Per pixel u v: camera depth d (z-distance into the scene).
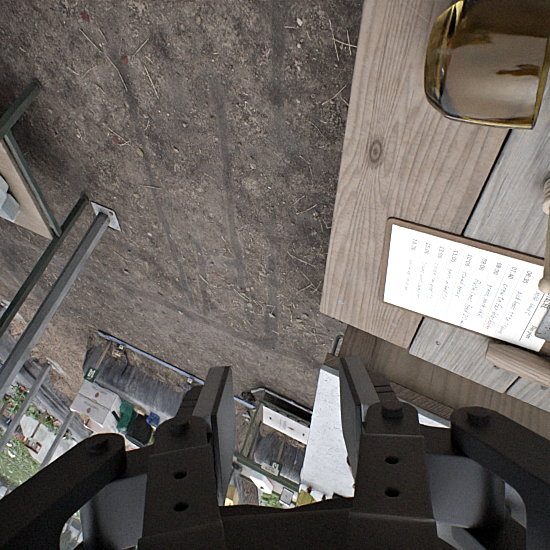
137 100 1.944
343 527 0.081
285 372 3.236
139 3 1.603
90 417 4.207
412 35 0.437
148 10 1.608
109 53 1.825
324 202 1.911
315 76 1.520
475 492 0.106
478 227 0.561
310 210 1.979
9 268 4.114
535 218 0.520
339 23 1.365
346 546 0.064
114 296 3.561
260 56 1.554
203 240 2.488
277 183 1.946
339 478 1.296
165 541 0.067
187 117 1.894
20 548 0.086
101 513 0.108
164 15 1.596
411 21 0.428
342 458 1.171
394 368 0.912
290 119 1.686
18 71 2.135
